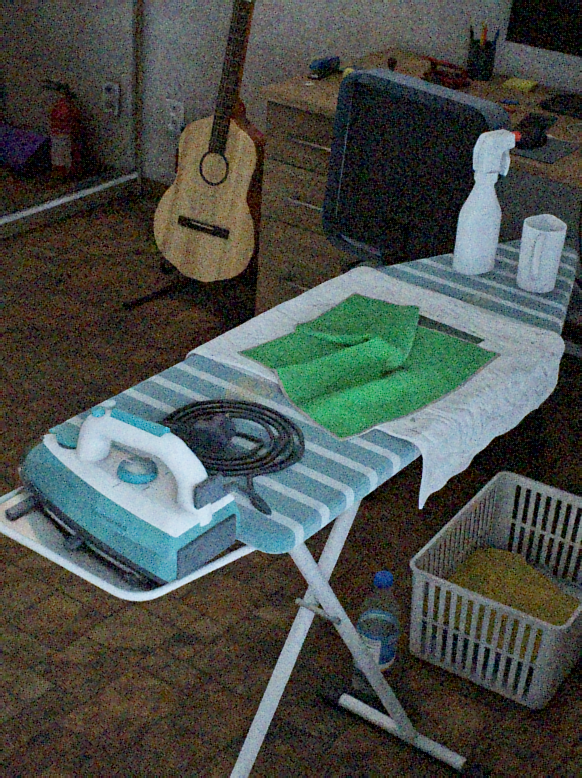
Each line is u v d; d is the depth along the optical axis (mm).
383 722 2469
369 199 2901
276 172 3653
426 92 2746
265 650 2664
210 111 4549
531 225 2081
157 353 3764
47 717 2458
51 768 2347
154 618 2730
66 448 1456
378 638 2490
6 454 3245
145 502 1374
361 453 1618
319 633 2722
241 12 3724
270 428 1645
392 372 1765
